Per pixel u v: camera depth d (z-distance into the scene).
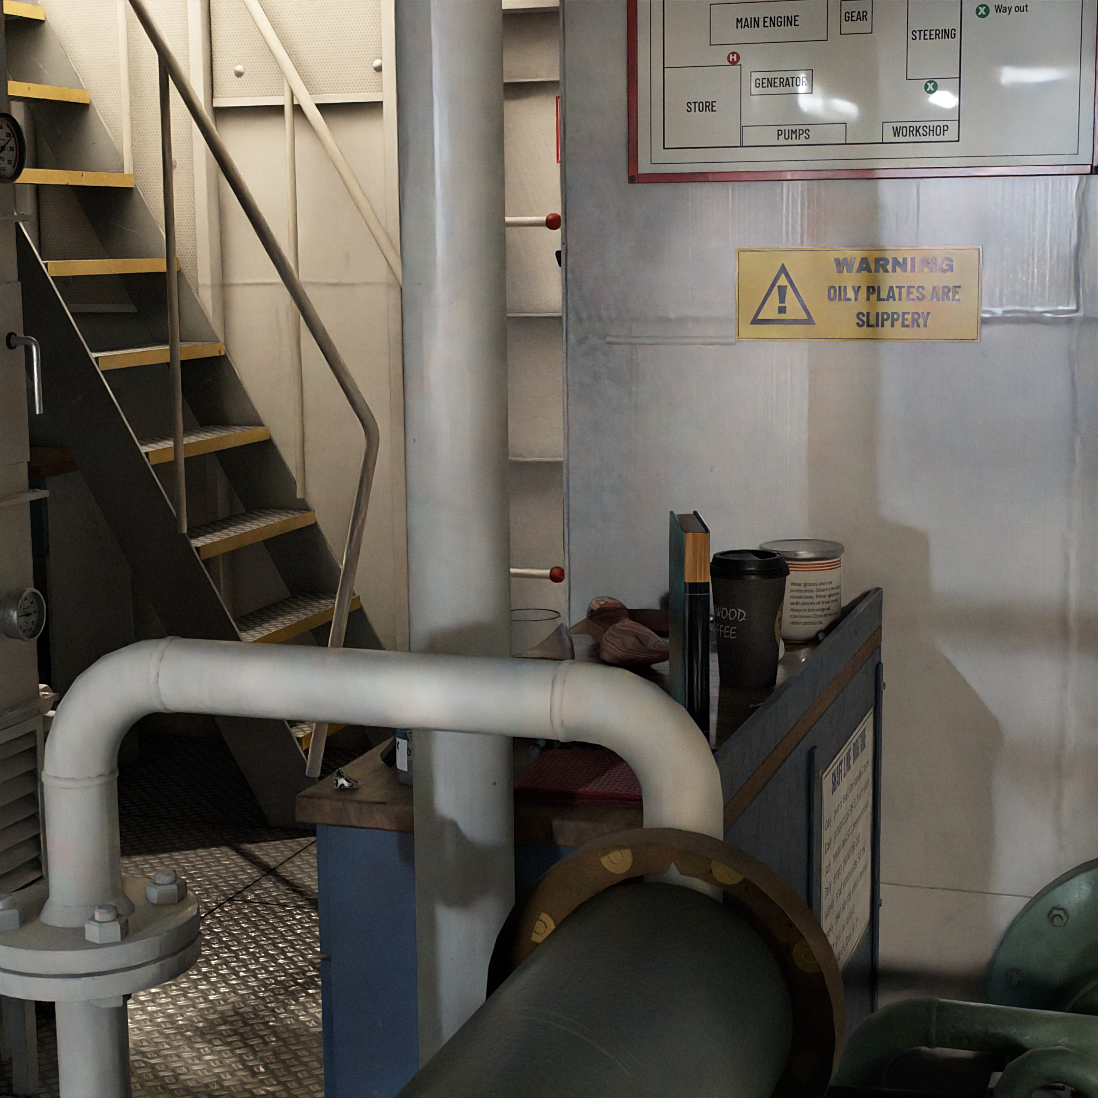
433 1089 0.883
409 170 1.658
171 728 5.614
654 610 2.802
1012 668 2.738
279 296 5.308
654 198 2.799
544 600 5.322
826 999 1.152
